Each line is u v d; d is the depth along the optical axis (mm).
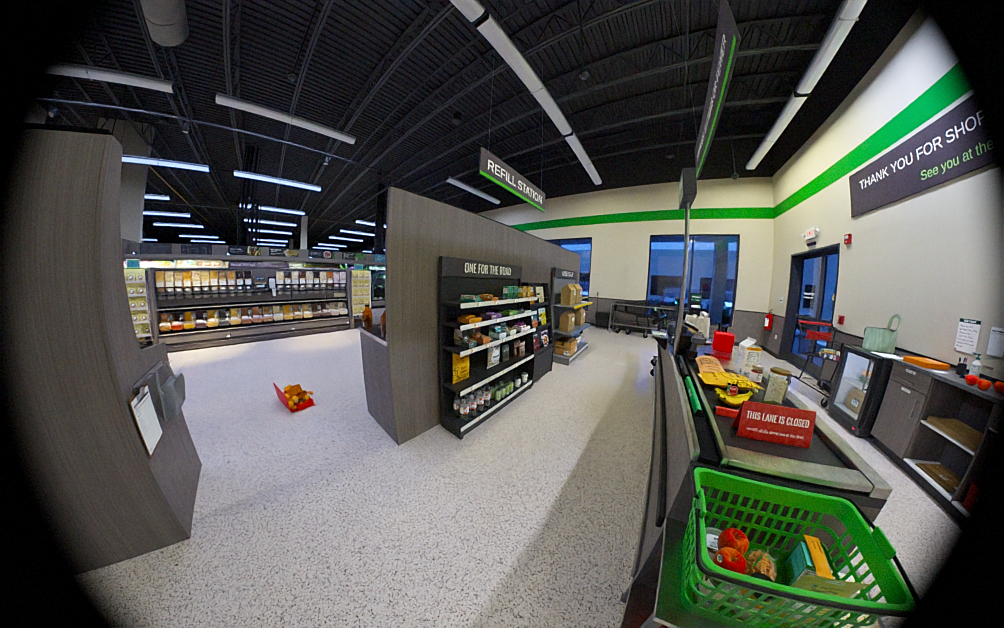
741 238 4244
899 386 720
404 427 1604
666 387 1437
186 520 501
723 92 910
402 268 1510
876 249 1237
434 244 1711
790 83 2220
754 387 804
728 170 4224
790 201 3023
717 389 847
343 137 3553
